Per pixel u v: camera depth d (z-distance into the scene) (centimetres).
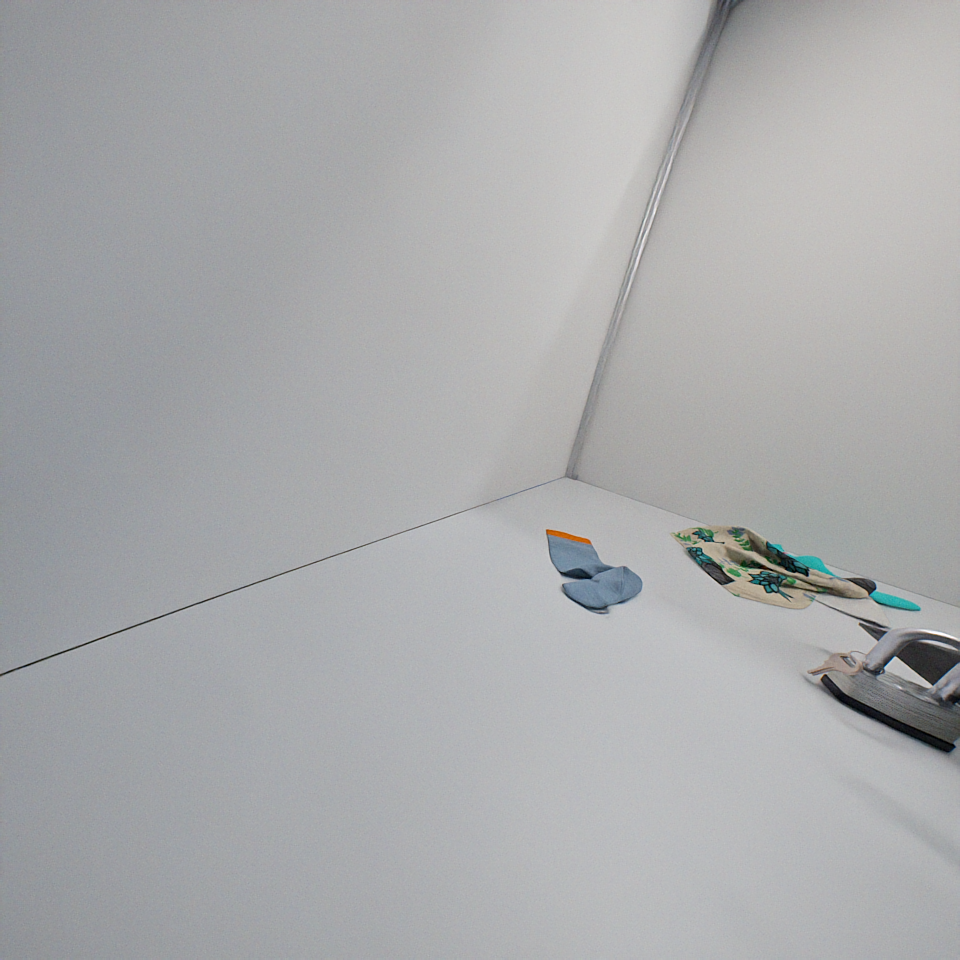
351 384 29.5
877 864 19.8
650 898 15.8
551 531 52.1
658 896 15.9
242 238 20.8
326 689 20.9
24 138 15.8
